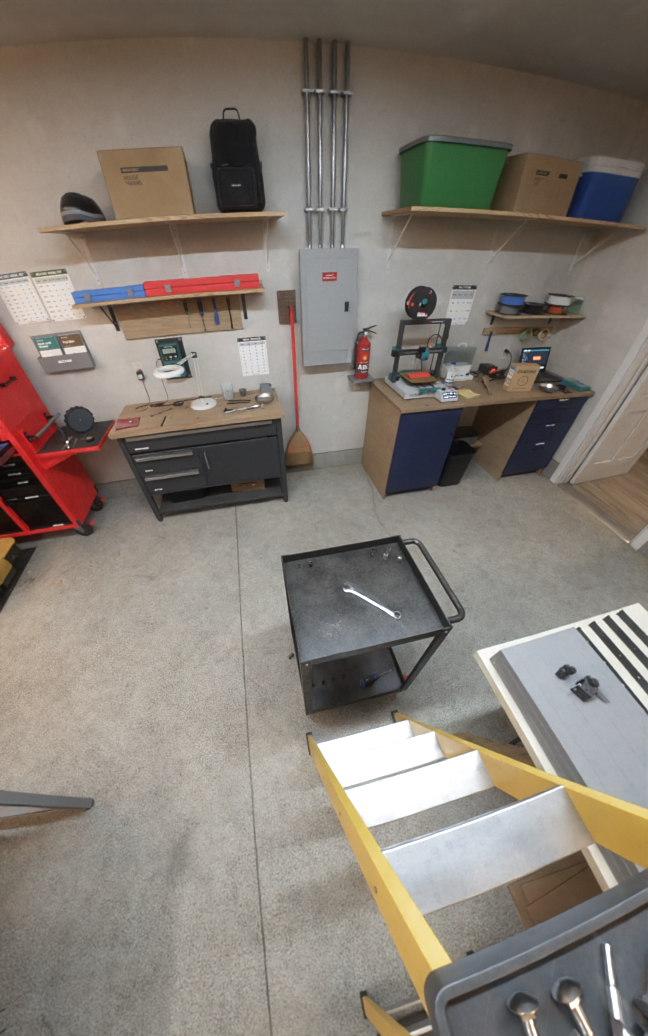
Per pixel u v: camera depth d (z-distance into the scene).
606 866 0.604
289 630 1.862
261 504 2.740
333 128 1.478
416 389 2.225
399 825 1.198
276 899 1.049
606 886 0.585
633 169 1.562
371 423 2.728
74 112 1.277
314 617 1.066
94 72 1.202
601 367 2.269
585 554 2.218
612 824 0.374
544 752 0.778
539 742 0.794
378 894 0.390
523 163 1.479
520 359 2.548
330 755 1.171
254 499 2.652
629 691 0.853
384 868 0.381
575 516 2.523
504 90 1.479
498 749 1.078
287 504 2.731
